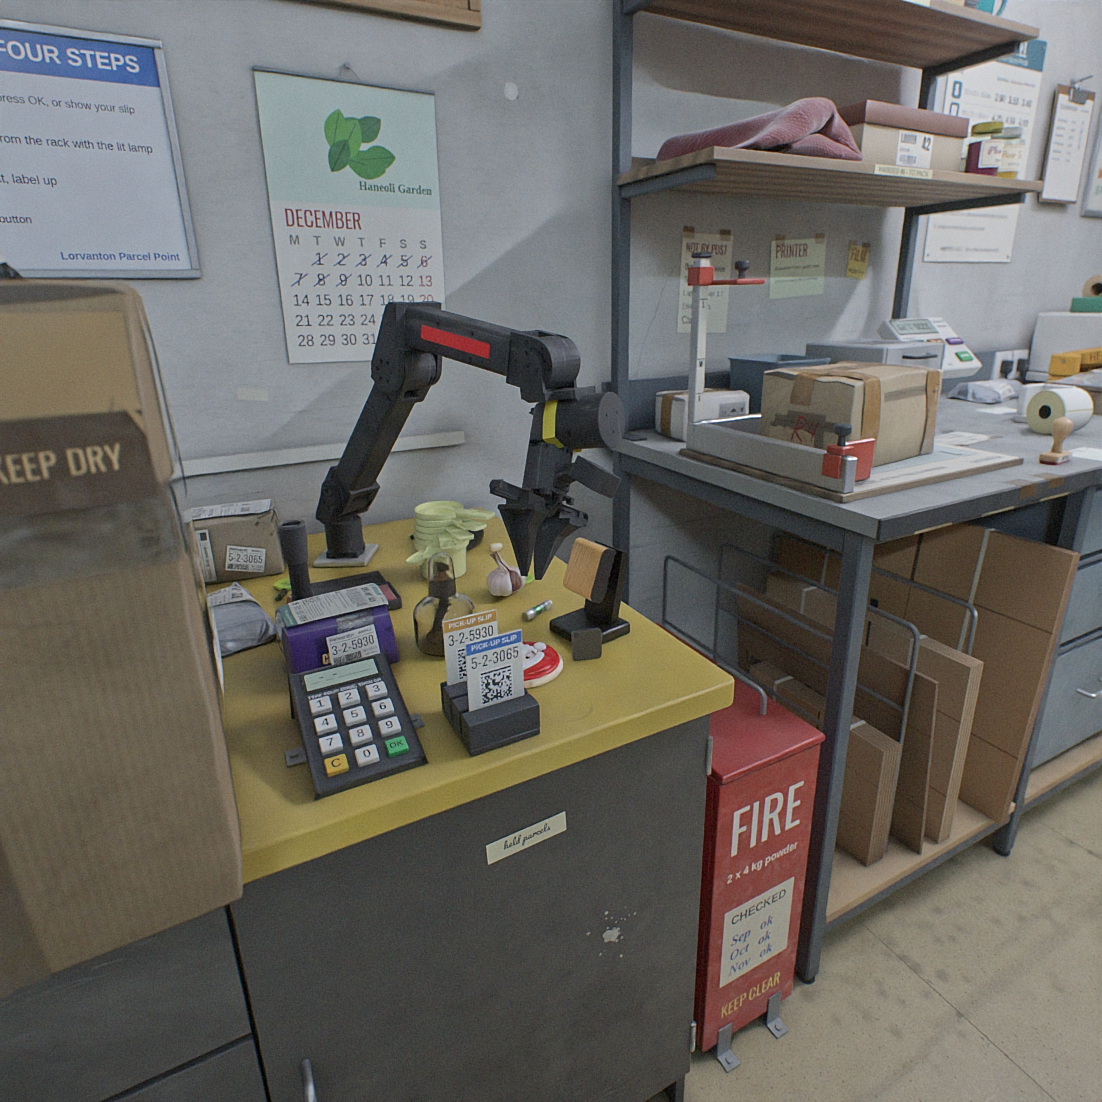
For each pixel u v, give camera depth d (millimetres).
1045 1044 1137
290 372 1230
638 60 1387
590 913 819
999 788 1400
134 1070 592
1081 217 2248
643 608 1783
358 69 1157
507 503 805
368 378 1298
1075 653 1488
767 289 1701
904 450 1187
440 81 1222
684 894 897
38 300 355
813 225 1717
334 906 645
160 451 413
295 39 1104
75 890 435
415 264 1281
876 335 1931
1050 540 1355
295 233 1174
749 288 1673
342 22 1128
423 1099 768
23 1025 537
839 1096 1068
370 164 1201
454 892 710
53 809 414
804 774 1034
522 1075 838
